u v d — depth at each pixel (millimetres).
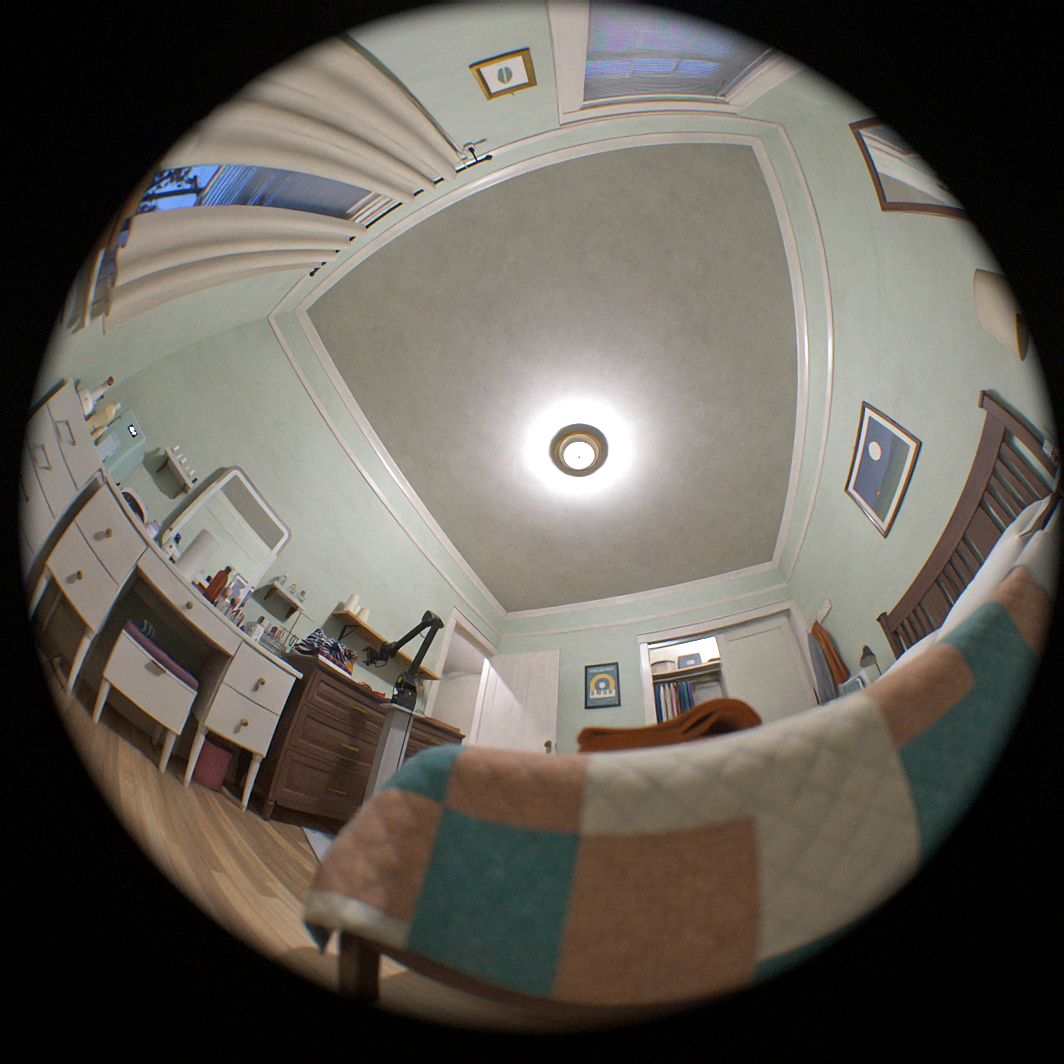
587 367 1929
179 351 727
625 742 453
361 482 2194
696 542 2898
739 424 2047
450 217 1285
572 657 3228
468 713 5162
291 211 503
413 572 2572
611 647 3150
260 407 1354
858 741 150
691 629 2911
